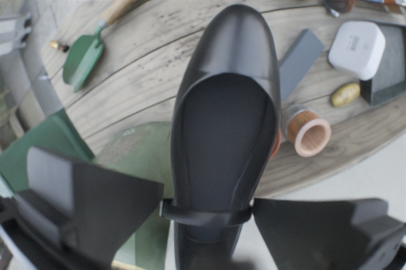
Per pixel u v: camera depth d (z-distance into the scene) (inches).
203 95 4.86
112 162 9.54
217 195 5.77
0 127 43.20
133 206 2.70
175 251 4.80
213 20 3.39
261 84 3.40
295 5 8.16
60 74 11.74
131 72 11.89
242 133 5.21
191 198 5.83
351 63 7.13
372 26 4.56
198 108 5.04
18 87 44.65
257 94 4.65
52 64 11.08
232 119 5.11
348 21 7.55
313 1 7.57
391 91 8.73
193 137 5.36
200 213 3.09
